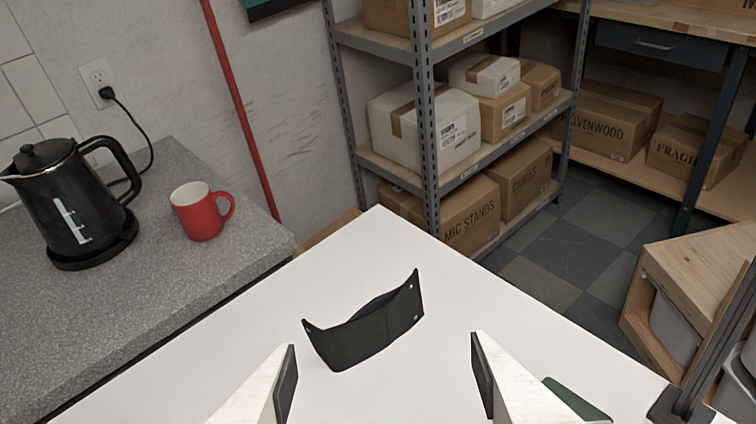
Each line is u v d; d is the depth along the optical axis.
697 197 1.862
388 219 0.972
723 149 1.886
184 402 0.713
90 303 0.883
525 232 2.177
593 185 2.367
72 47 1.117
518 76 1.742
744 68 1.525
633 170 2.106
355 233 0.952
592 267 1.976
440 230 1.692
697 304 1.315
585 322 1.782
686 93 2.345
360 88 1.758
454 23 1.368
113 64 1.191
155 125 1.324
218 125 1.449
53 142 0.906
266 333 0.792
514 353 0.710
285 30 1.463
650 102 2.137
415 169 1.651
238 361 0.757
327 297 0.836
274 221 1.000
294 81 1.561
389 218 0.974
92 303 0.882
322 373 0.723
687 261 1.433
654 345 1.595
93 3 1.108
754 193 1.905
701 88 2.282
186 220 0.939
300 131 1.661
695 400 0.563
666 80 2.386
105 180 1.206
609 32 1.780
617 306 1.818
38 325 0.856
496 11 1.432
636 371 0.664
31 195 0.867
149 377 0.754
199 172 1.180
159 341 0.897
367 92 1.789
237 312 0.834
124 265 0.952
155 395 0.728
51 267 0.974
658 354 1.568
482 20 1.414
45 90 1.110
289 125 1.620
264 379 0.167
